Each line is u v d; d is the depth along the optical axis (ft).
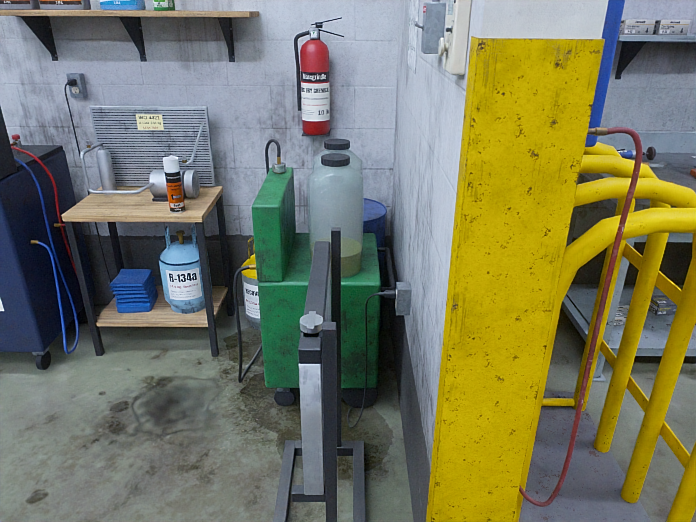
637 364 8.504
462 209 3.354
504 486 4.360
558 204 3.340
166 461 6.637
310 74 7.869
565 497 6.169
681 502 5.086
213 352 8.577
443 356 3.976
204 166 8.547
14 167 7.204
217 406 7.551
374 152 8.855
